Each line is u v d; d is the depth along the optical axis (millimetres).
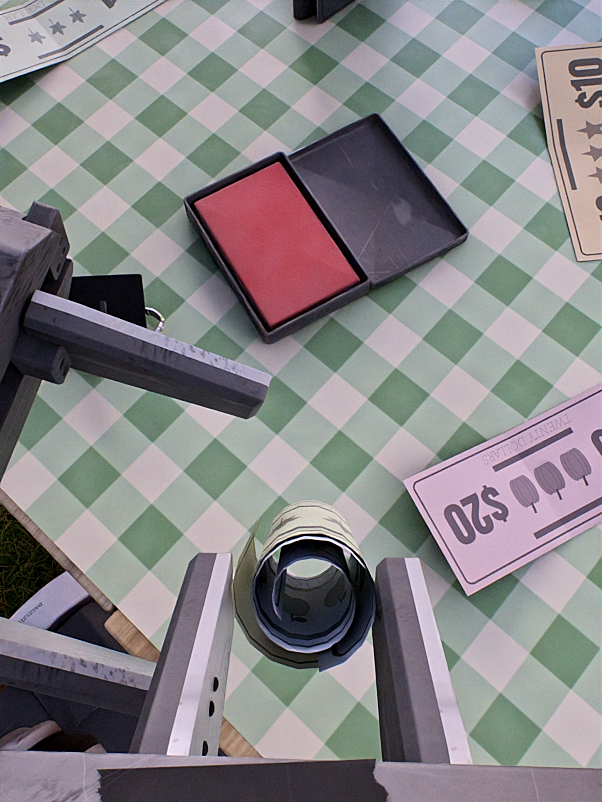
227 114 465
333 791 79
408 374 399
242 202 425
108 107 470
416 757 96
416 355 403
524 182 441
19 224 161
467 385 396
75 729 861
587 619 352
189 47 485
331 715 340
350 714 340
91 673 148
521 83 467
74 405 398
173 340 167
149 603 361
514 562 354
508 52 476
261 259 411
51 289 186
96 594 363
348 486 378
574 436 384
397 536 369
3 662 144
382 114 462
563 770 82
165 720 101
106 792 78
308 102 467
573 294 413
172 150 456
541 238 427
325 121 461
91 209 443
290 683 346
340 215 432
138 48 486
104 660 154
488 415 390
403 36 483
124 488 381
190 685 108
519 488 372
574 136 449
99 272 427
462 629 352
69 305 162
